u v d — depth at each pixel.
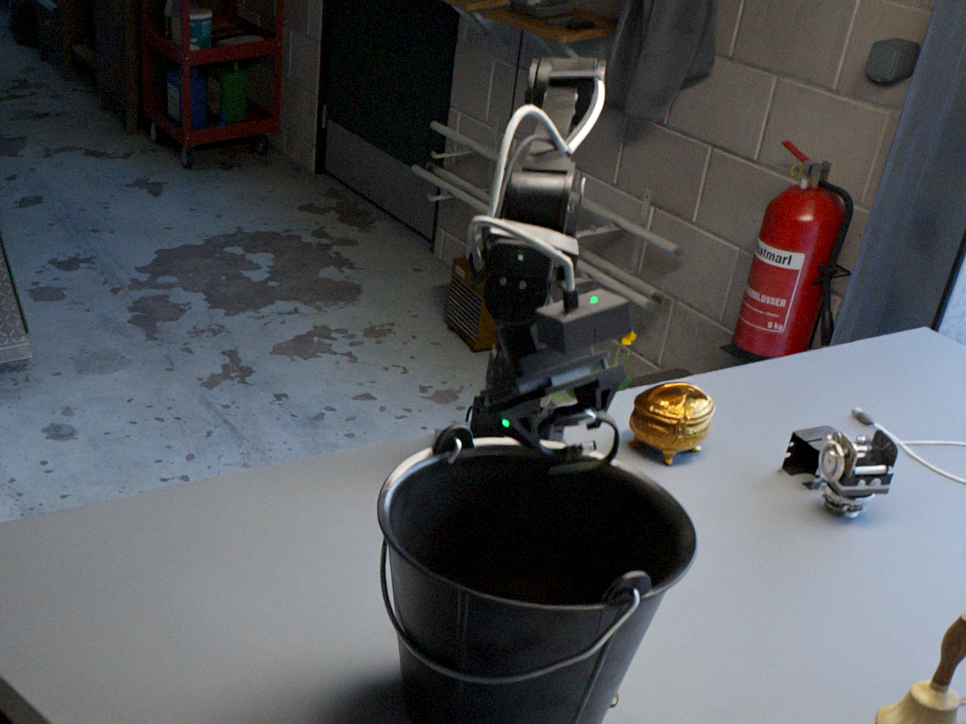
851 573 1.589
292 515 1.777
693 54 3.062
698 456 1.831
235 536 1.745
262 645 1.551
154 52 5.711
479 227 4.203
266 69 5.511
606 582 1.390
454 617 1.240
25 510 3.334
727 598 1.565
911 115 2.497
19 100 6.470
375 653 1.525
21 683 1.523
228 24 5.415
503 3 3.666
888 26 2.621
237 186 5.227
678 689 1.439
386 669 1.500
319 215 4.902
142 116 6.106
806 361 2.038
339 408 3.664
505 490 1.426
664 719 1.401
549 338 1.130
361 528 1.740
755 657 1.474
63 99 6.432
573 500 1.398
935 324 2.647
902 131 2.521
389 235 4.693
